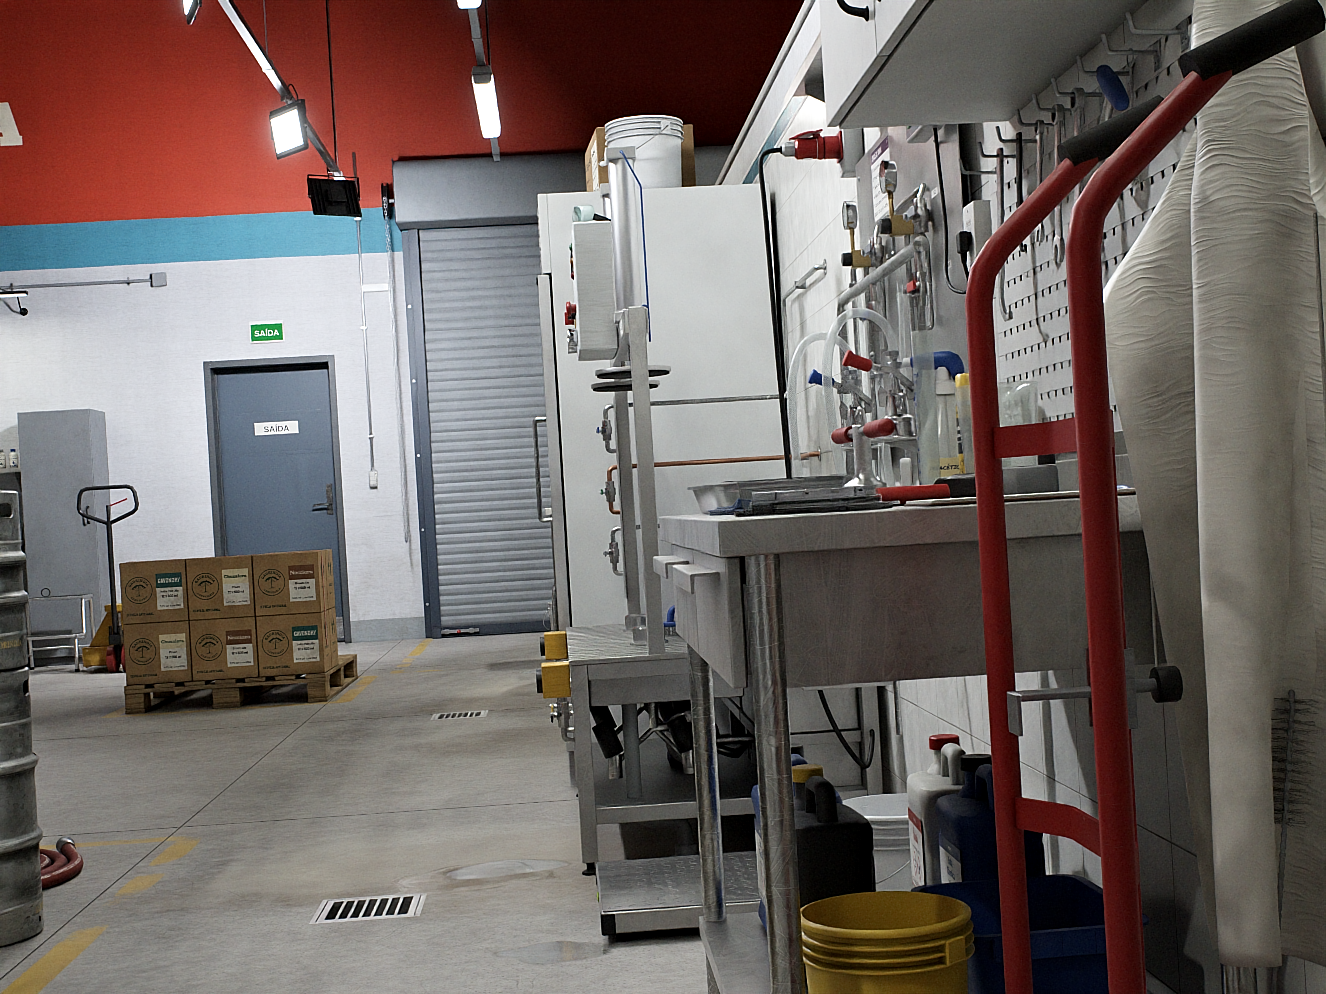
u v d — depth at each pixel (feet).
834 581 6.347
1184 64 4.554
